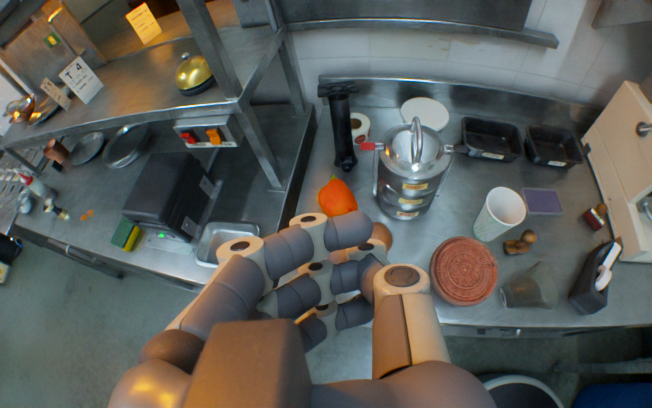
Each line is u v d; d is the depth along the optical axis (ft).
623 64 1.280
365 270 0.482
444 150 1.400
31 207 2.701
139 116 1.492
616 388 2.187
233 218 2.032
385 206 1.774
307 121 2.413
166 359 0.192
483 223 1.498
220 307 0.269
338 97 1.593
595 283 1.222
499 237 1.640
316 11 1.646
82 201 2.498
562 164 1.727
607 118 1.477
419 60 1.959
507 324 1.376
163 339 0.213
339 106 1.643
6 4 0.658
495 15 1.356
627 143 1.281
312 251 0.446
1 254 5.690
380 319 0.355
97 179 2.619
